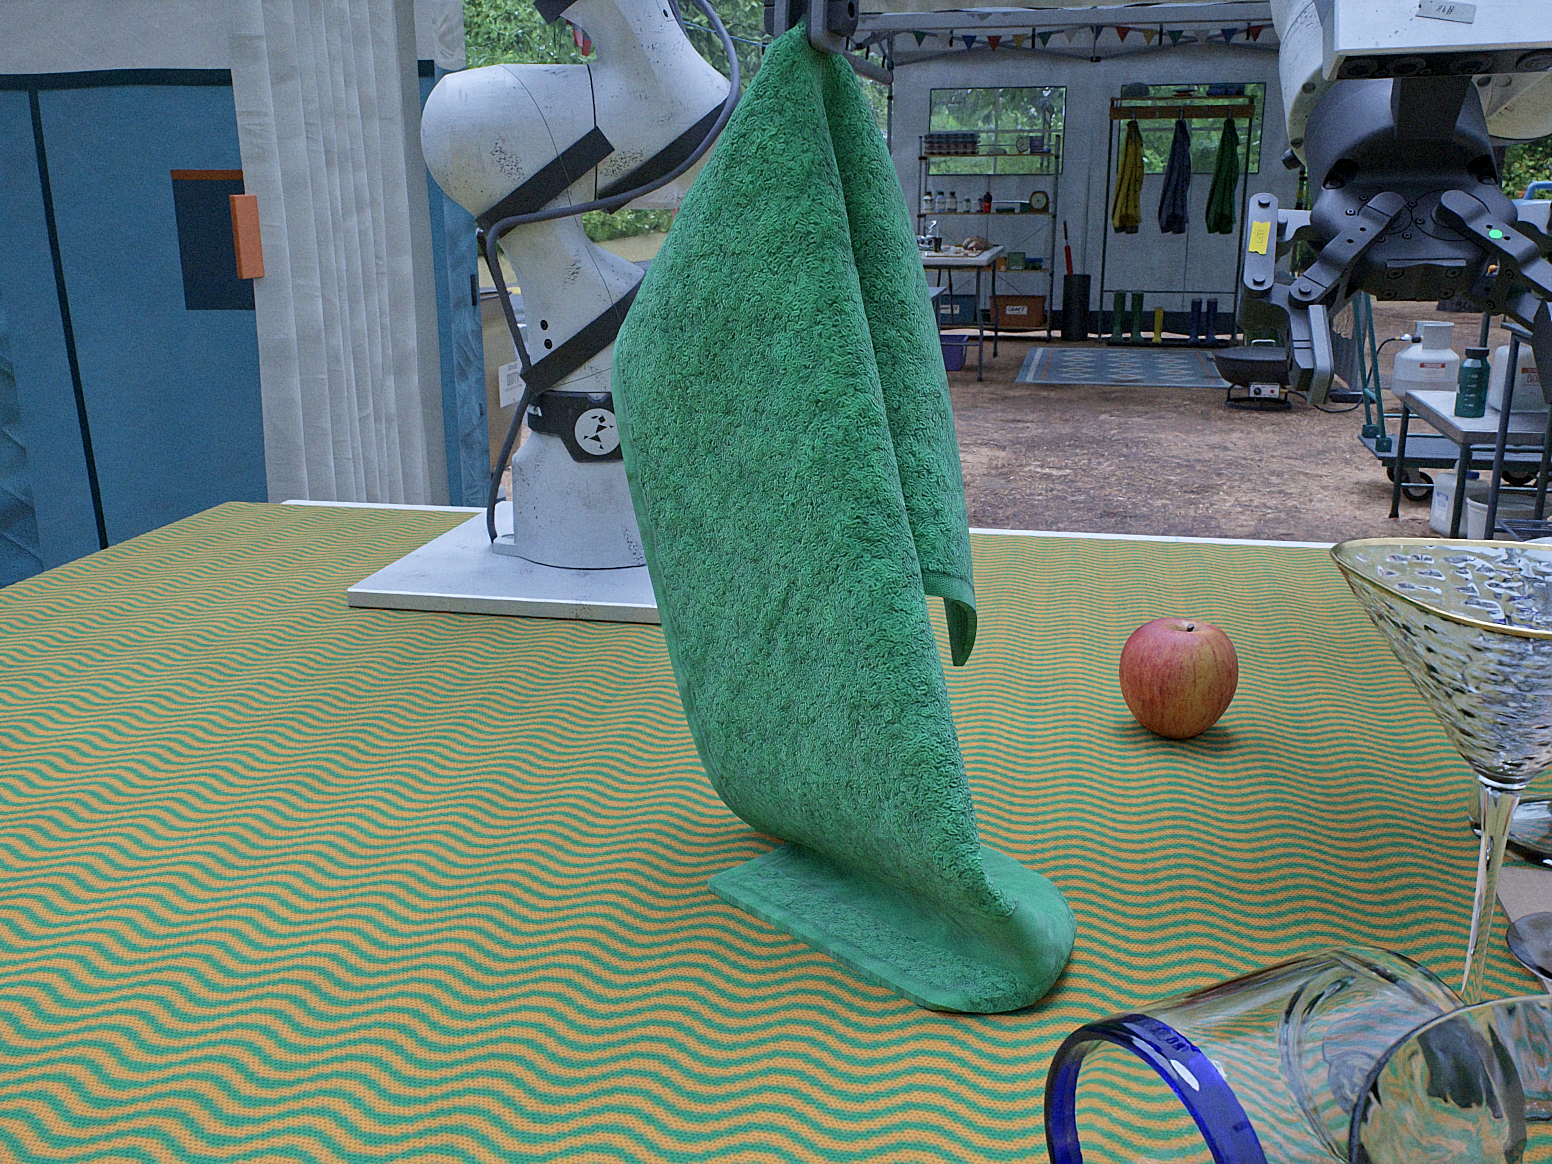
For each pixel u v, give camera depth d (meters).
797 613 0.588
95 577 1.185
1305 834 0.711
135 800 0.757
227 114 2.318
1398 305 13.348
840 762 0.586
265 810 0.745
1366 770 0.788
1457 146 0.603
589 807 0.746
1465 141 0.602
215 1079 0.522
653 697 0.904
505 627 1.047
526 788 0.770
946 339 9.313
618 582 1.107
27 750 0.825
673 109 1.077
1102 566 1.203
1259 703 0.889
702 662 0.644
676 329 0.604
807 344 0.563
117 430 2.518
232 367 2.433
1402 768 0.790
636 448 0.640
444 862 0.687
